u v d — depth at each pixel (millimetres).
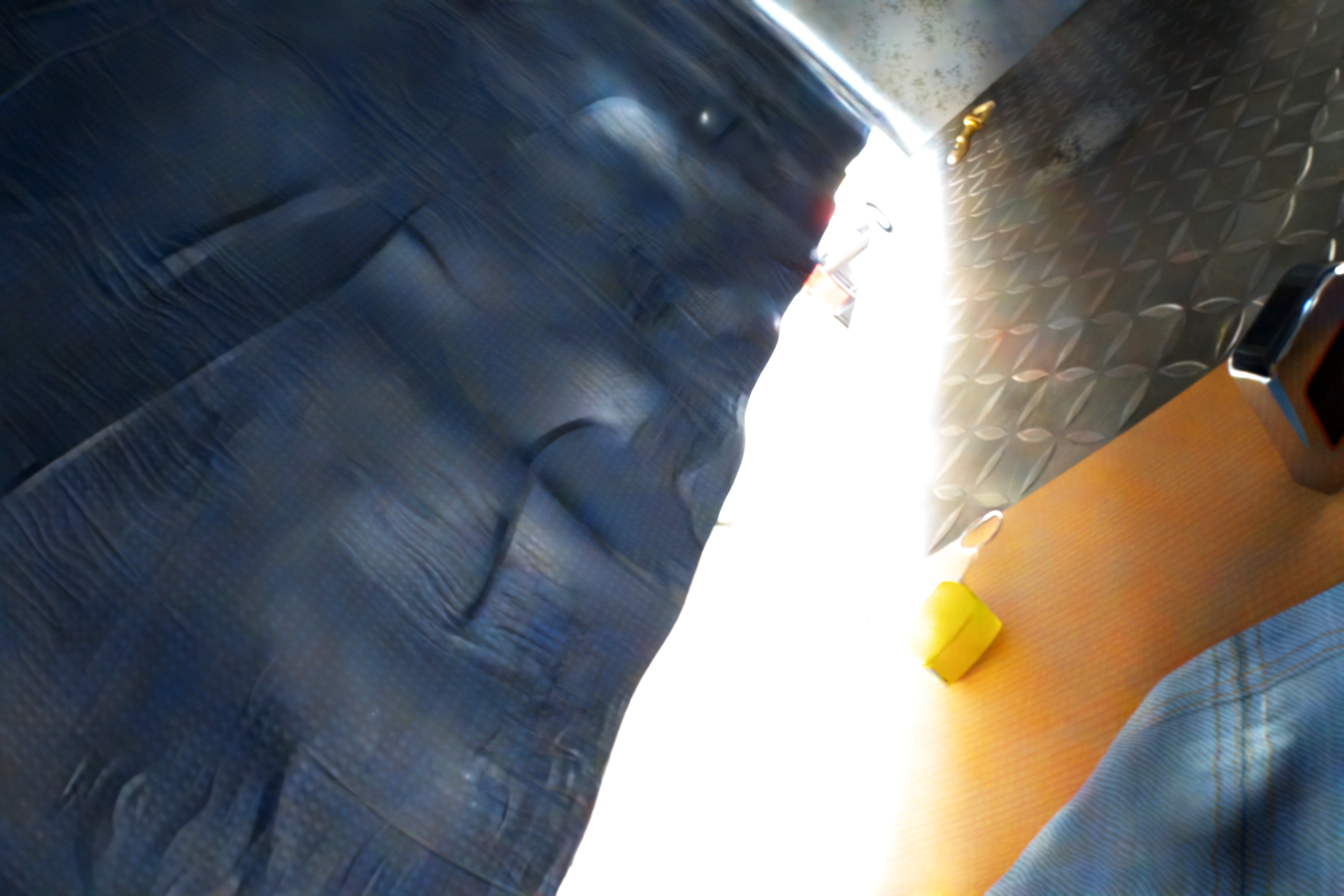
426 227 435
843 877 301
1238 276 344
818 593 495
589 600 378
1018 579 349
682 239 591
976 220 721
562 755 327
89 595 241
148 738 236
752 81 868
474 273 445
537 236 493
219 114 387
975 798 278
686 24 844
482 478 375
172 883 210
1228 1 545
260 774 250
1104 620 287
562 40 646
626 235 551
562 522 390
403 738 285
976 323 574
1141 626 268
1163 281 402
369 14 510
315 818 253
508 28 614
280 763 255
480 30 587
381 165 438
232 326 331
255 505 300
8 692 208
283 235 376
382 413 358
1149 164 500
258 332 337
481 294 444
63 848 191
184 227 337
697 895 367
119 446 270
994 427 459
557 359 446
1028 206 639
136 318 307
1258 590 230
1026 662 309
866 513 517
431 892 264
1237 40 490
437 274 429
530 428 416
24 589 226
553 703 344
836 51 1080
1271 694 197
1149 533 296
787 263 666
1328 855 144
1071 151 638
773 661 480
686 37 831
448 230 444
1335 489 216
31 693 215
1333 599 196
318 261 379
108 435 268
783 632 496
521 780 307
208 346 321
